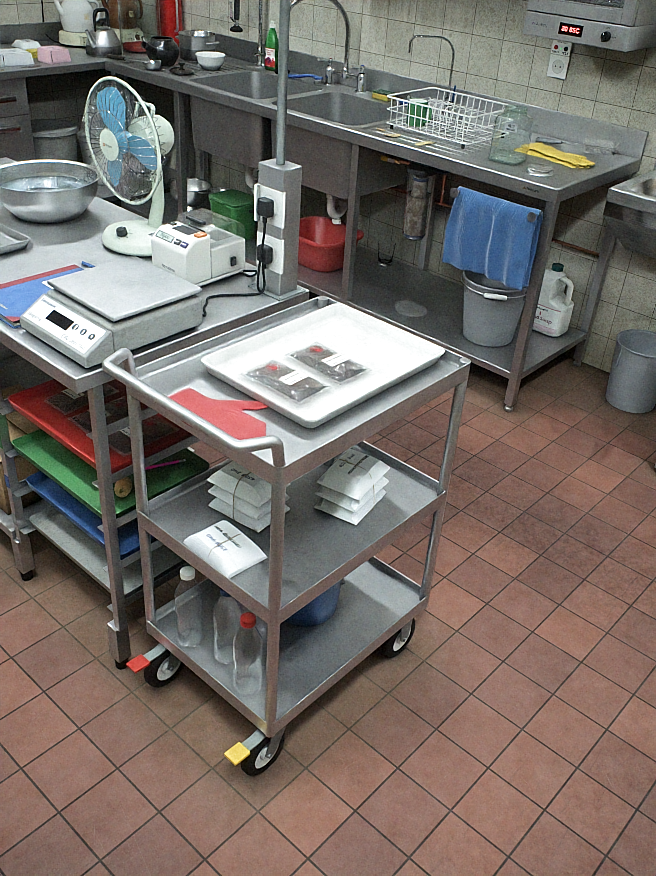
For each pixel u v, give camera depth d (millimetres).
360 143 3276
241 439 1493
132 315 1681
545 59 3308
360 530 1838
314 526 1840
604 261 3397
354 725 2033
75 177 2424
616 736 2054
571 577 2526
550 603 2428
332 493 1852
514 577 2511
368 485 1836
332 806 1851
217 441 1361
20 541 2276
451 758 1973
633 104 3145
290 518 1857
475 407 3327
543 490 2889
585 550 2636
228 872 1714
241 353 1758
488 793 1902
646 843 1824
